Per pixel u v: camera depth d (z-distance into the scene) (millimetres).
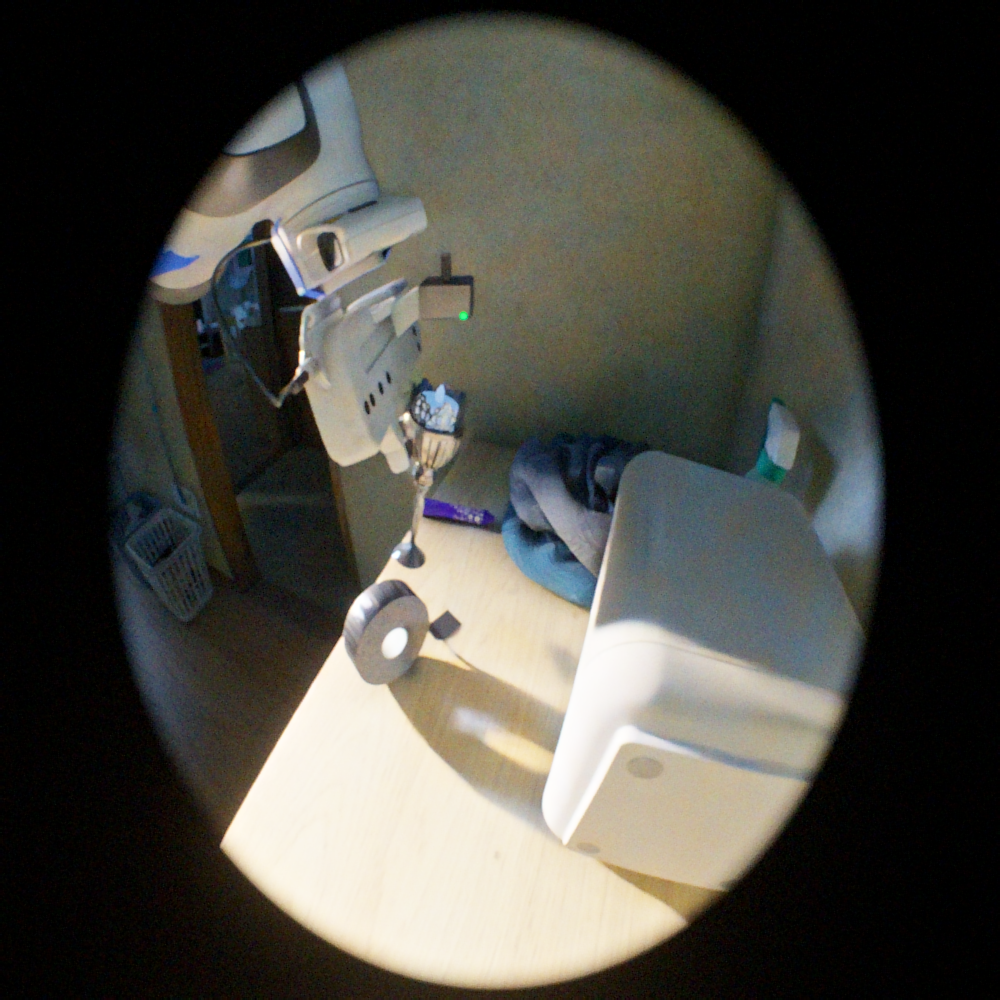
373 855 214
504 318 606
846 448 249
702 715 123
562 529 403
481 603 413
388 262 616
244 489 2069
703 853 153
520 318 598
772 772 111
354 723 295
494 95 440
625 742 133
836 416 267
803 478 325
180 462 1183
